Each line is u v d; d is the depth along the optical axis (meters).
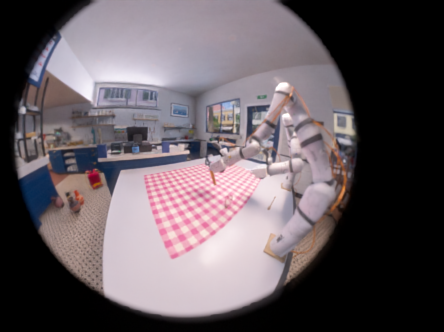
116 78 1.790
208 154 2.951
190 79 2.399
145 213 0.360
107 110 2.108
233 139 2.308
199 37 0.828
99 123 1.921
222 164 0.429
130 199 0.438
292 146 0.261
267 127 0.278
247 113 1.969
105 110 2.067
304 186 0.677
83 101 1.437
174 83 2.679
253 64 1.162
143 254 0.147
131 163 0.951
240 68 1.462
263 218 0.266
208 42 0.921
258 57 0.901
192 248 0.198
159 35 0.759
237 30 0.509
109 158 0.770
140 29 0.546
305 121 0.115
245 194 0.505
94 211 0.689
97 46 0.492
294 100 0.163
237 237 0.216
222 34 0.677
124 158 0.872
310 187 0.074
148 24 0.490
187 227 0.304
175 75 2.176
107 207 0.881
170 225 0.310
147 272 0.082
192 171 0.943
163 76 2.197
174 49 1.151
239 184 0.648
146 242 0.202
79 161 1.358
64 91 0.586
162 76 2.192
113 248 0.124
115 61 1.110
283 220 0.190
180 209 0.421
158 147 1.536
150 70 1.815
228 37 0.706
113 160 0.800
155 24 0.518
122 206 0.363
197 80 2.434
